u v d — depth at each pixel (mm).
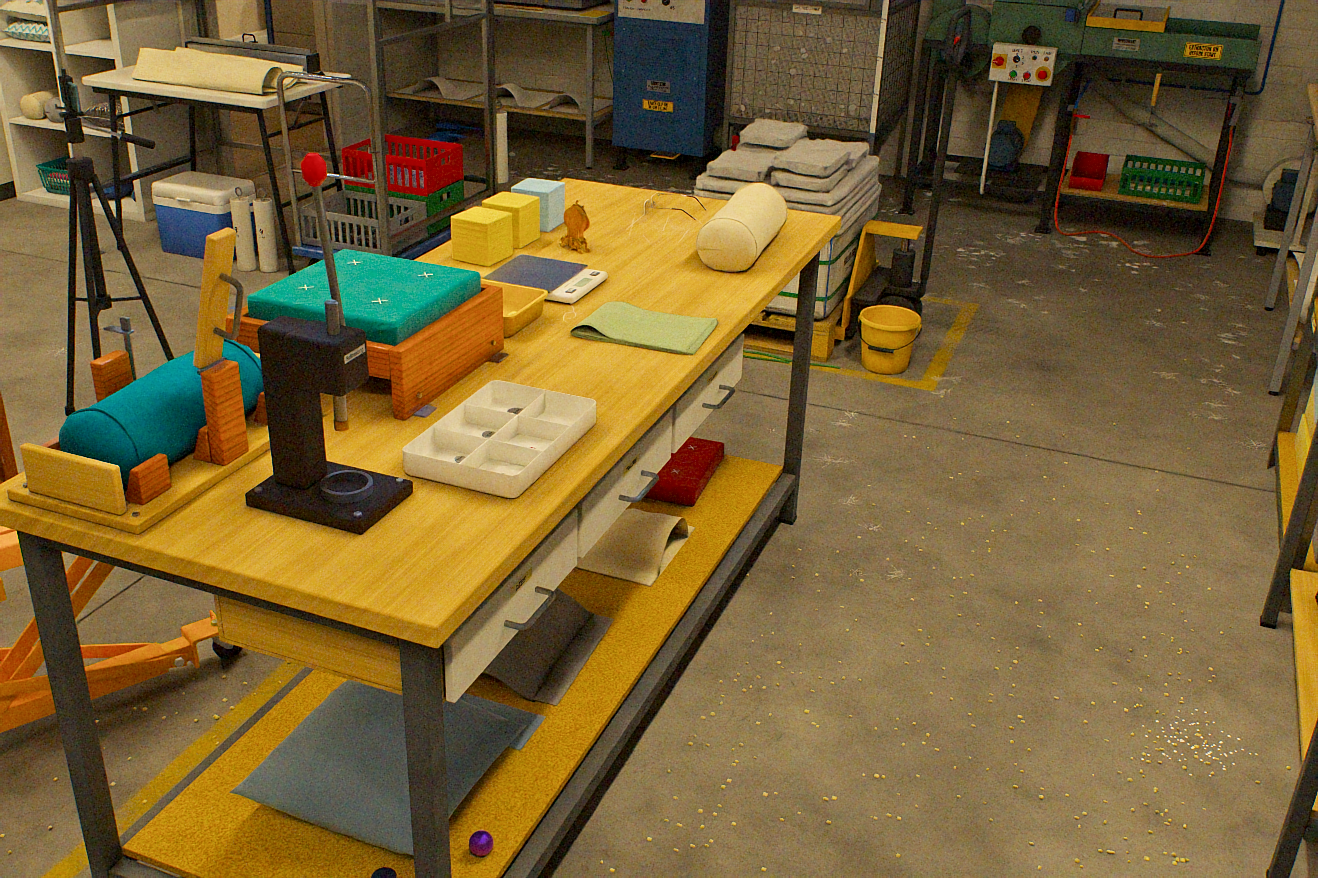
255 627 1874
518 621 1946
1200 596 3377
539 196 3079
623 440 2135
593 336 2513
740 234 2839
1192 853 2544
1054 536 3634
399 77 7632
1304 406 4481
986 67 6672
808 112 6404
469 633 1795
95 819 2163
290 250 5303
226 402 1940
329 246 1793
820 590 3352
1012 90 6552
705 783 2684
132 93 5177
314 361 1779
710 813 2606
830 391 4481
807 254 3046
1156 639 3197
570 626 2827
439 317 2260
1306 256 4335
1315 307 3745
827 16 6110
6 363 4495
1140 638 3199
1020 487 3889
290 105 8060
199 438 1961
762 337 4857
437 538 1831
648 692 2694
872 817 2606
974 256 5863
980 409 4382
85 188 3726
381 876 2192
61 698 2060
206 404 1927
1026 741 2834
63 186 6180
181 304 5047
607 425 2173
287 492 1892
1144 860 2523
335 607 1692
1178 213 5956
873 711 2912
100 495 1822
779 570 3433
